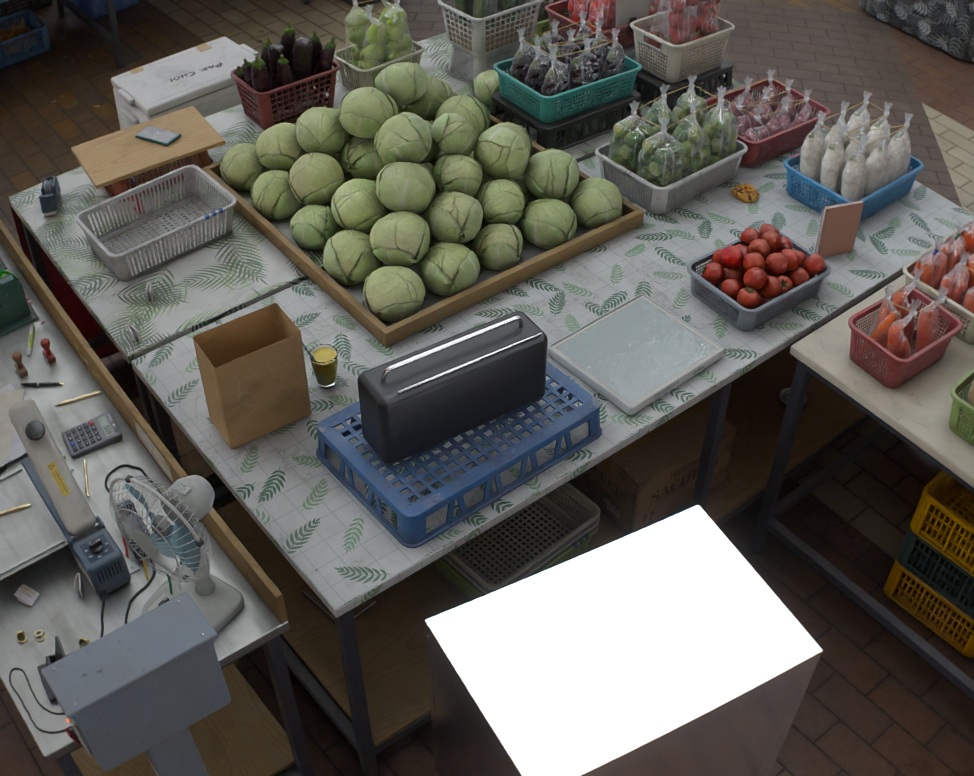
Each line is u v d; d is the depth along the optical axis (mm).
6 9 6739
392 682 3100
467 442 2820
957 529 3333
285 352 2708
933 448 2819
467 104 3624
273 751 2926
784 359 4100
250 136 3885
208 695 2173
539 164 3381
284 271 3316
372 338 3100
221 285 3267
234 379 2661
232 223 3440
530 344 2627
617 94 3873
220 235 3426
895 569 3462
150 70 4203
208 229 3376
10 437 2829
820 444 3786
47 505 2572
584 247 3382
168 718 2131
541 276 3307
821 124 3477
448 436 2655
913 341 3120
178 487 2258
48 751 2170
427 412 2564
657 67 4000
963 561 3213
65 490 2478
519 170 3368
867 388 2979
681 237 3462
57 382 2979
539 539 3402
